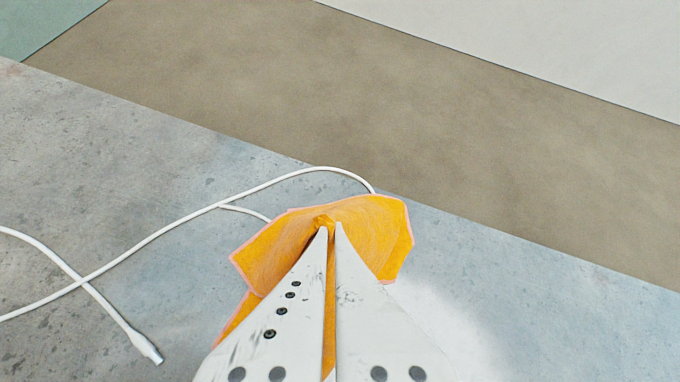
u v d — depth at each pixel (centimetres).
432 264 30.4
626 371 28.3
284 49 160.8
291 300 9.5
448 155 142.6
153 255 26.6
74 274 24.6
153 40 148.6
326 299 18.2
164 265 26.4
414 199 127.5
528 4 152.0
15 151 29.3
